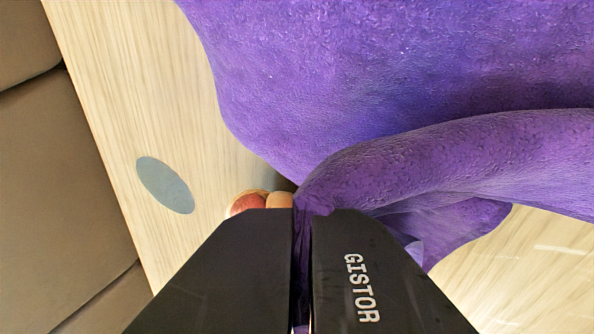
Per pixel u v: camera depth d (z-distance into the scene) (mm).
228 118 190
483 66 138
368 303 76
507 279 202
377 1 123
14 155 746
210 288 79
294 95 159
